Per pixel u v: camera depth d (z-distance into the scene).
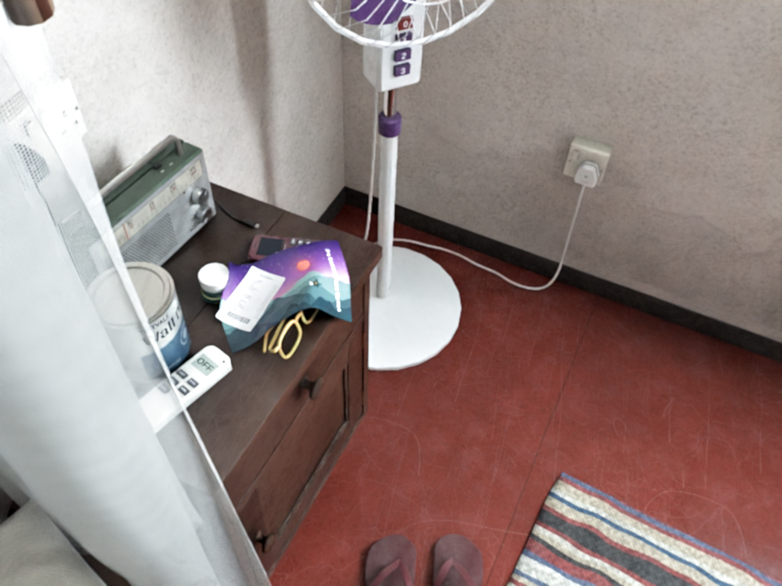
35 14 0.276
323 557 1.453
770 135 1.411
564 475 1.577
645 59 1.416
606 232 1.759
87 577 0.782
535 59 1.521
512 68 1.560
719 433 1.662
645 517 1.522
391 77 1.295
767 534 1.512
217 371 0.973
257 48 1.393
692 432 1.661
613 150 1.590
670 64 1.401
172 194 1.060
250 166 1.532
